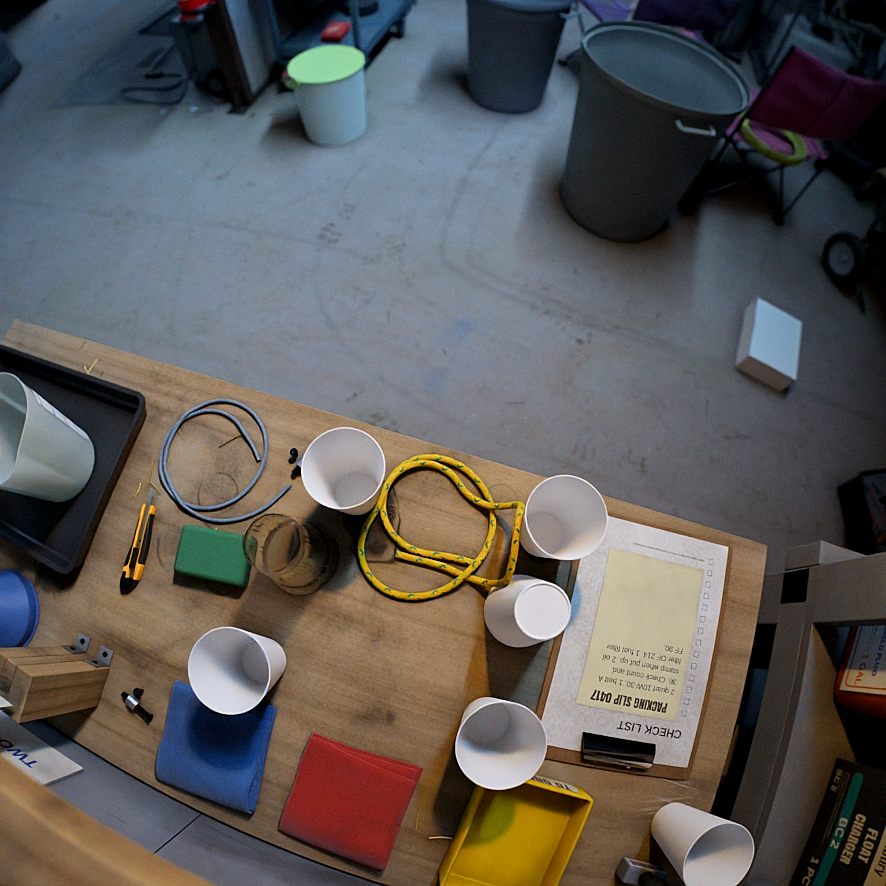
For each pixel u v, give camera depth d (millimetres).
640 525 607
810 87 1168
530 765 431
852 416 1608
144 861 159
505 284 1808
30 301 1870
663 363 1690
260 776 511
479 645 569
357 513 590
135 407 679
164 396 687
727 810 851
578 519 562
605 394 1652
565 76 2307
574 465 1571
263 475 644
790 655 585
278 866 449
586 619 571
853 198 2046
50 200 2099
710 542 596
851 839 390
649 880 418
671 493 1531
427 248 1871
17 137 2363
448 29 2497
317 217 1943
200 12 1604
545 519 614
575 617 572
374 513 612
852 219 1986
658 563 589
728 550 592
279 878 425
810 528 1470
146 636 574
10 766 174
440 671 560
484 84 2048
